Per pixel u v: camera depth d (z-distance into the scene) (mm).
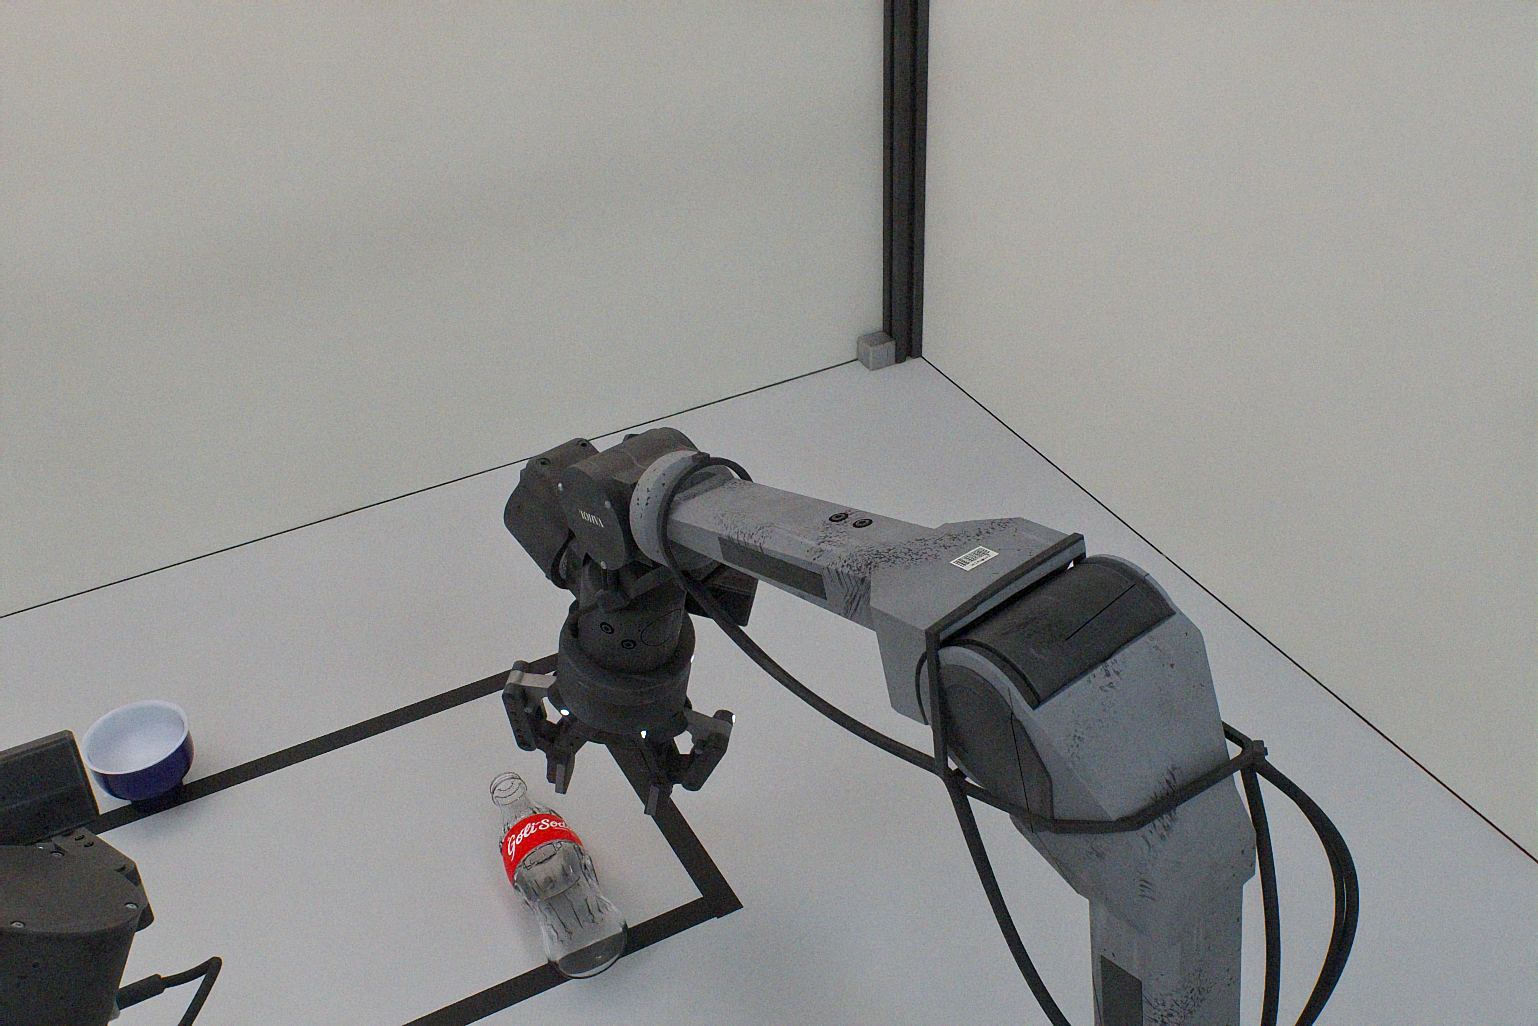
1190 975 544
